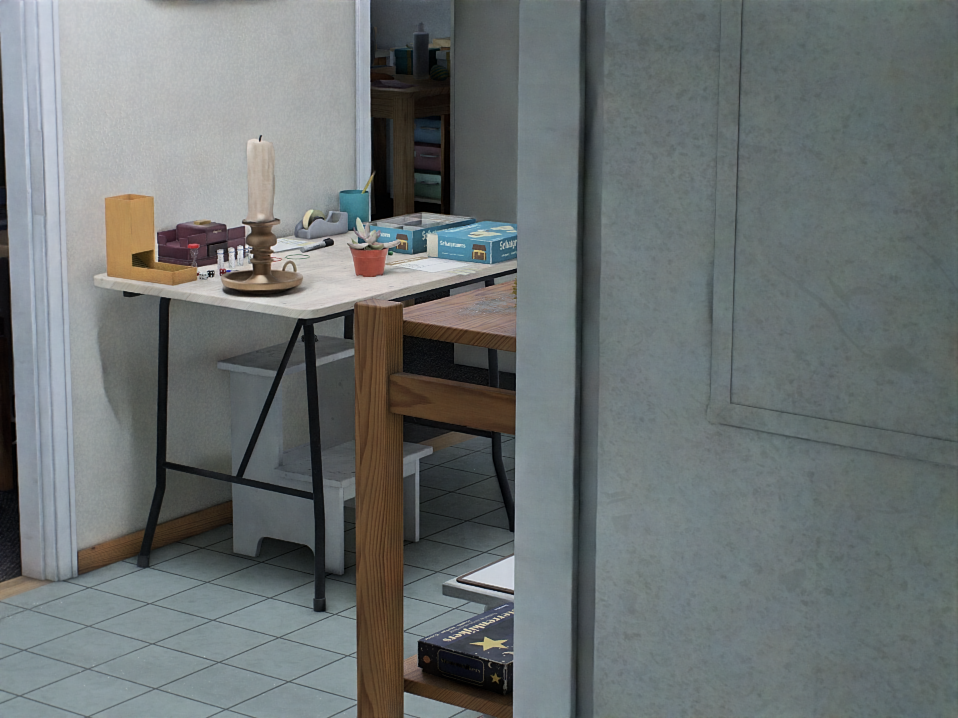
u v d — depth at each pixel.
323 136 6.114
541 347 2.228
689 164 2.049
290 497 5.605
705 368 2.076
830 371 1.995
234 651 5.028
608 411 2.151
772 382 2.034
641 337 2.114
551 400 2.232
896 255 1.936
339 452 5.738
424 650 2.641
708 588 2.115
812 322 1.998
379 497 2.559
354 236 6.012
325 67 6.083
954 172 1.890
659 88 2.055
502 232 5.722
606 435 2.158
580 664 2.282
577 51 2.144
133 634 5.134
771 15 1.972
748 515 2.074
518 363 2.248
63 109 5.322
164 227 5.654
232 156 5.826
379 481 2.555
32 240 5.338
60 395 5.419
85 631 5.152
